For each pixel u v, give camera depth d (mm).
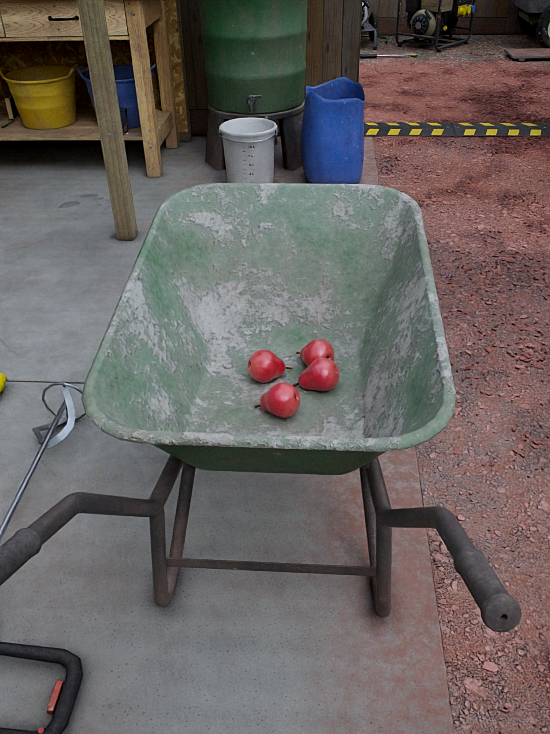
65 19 3104
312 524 1619
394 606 1432
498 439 1853
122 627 1404
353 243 1673
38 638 1386
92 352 2236
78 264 2759
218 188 1709
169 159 3790
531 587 1464
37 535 872
